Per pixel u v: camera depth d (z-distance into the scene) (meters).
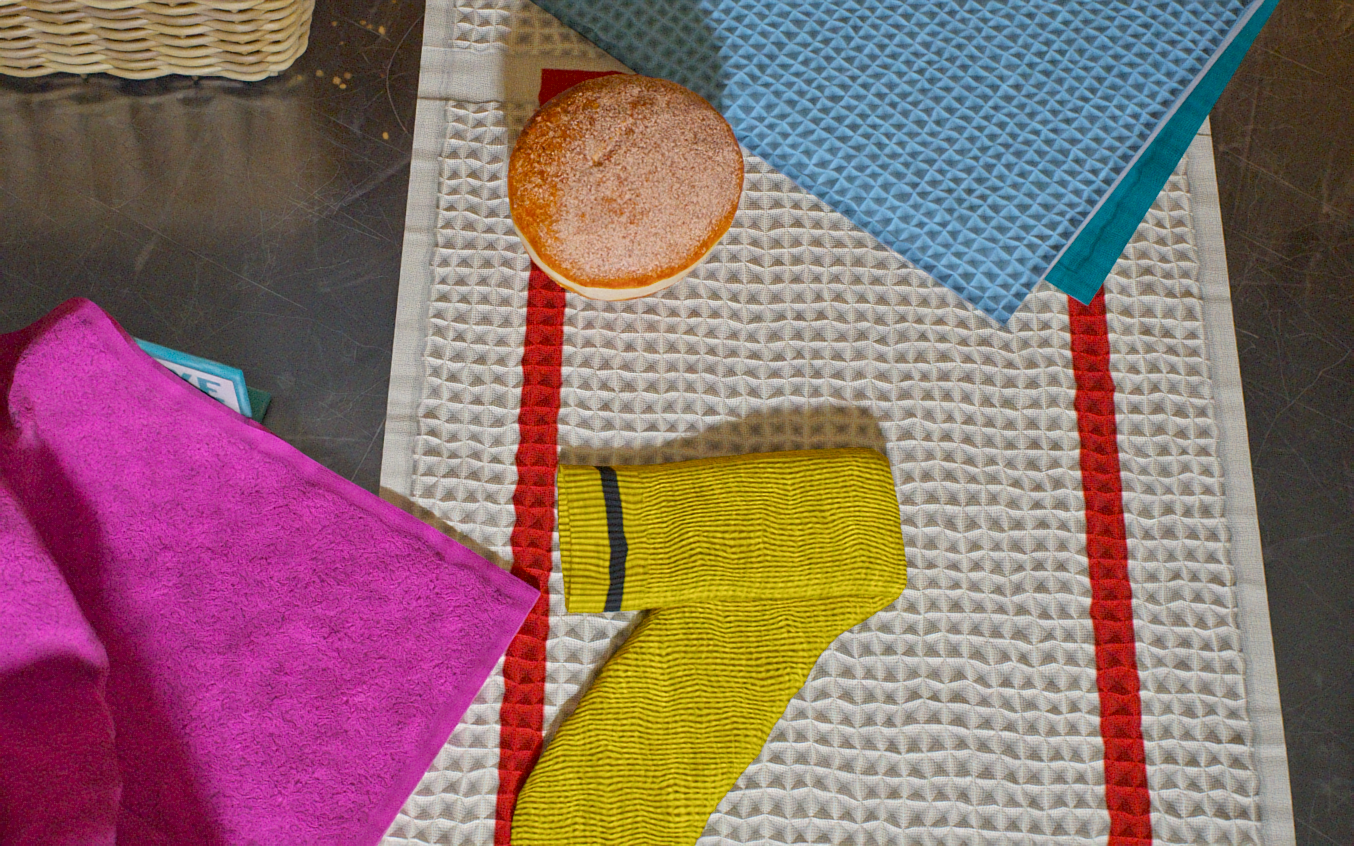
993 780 0.667
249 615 0.683
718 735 0.663
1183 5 0.800
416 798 0.659
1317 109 0.792
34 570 0.620
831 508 0.688
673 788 0.655
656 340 0.735
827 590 0.678
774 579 0.678
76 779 0.588
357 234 0.756
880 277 0.749
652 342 0.735
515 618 0.683
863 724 0.674
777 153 0.768
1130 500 0.712
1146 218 0.763
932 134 0.770
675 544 0.686
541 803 0.651
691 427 0.720
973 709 0.677
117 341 0.666
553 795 0.653
